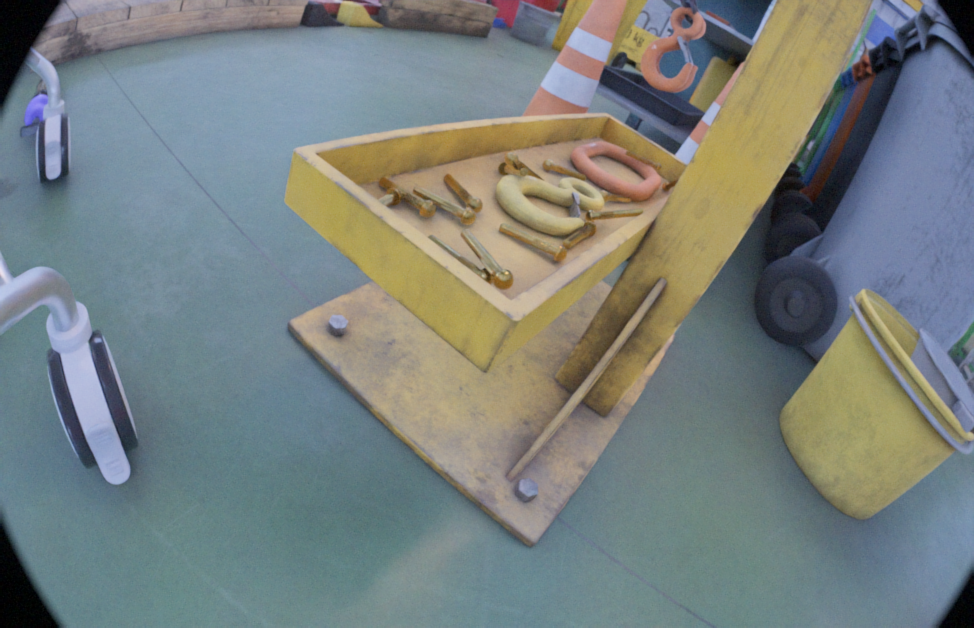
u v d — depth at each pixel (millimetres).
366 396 478
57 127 443
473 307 275
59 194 486
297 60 1194
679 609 421
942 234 678
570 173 567
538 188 480
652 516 508
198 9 1098
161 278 482
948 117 570
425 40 1902
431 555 391
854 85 1680
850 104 1585
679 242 456
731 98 374
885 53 940
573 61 924
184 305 472
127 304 434
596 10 861
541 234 436
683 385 715
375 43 1596
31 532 215
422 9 1973
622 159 707
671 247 462
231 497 352
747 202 404
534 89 1810
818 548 547
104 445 265
